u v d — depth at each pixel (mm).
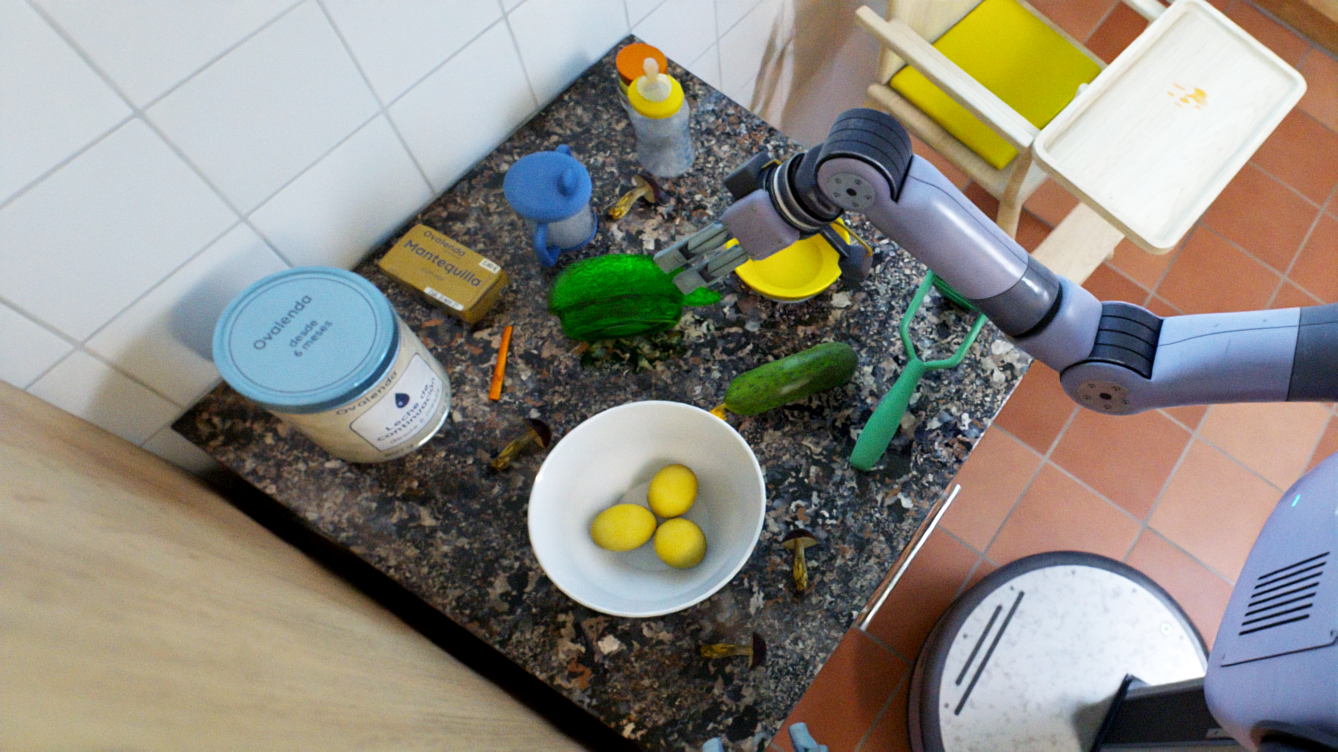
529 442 948
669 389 999
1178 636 1685
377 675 555
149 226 745
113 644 311
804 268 1071
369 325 796
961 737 1542
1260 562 780
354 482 899
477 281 960
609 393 983
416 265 952
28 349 719
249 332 773
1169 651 1671
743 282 1062
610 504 932
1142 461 2080
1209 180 1429
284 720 353
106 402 809
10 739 209
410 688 585
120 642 317
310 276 800
